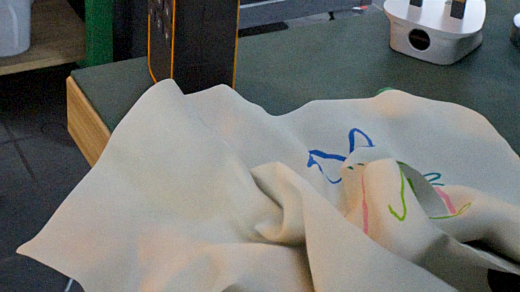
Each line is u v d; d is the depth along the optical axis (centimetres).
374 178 33.7
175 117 38.3
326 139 42.7
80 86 48.0
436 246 31.8
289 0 215.4
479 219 33.0
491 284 35.8
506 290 35.5
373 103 45.3
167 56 44.5
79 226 38.0
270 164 36.9
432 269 33.7
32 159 191.0
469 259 32.8
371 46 51.9
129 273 37.4
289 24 243.4
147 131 38.4
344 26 53.8
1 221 174.1
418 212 31.7
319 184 39.6
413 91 47.9
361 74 49.3
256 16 213.6
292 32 53.1
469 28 49.6
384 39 52.6
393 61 50.5
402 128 42.5
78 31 195.3
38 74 219.6
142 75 48.8
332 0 220.3
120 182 39.6
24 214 176.0
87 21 183.5
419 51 50.5
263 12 213.9
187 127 38.1
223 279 32.4
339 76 49.1
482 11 51.3
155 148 38.2
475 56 51.1
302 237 35.6
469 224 33.1
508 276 36.2
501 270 33.5
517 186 39.1
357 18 54.7
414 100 44.6
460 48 50.5
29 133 198.9
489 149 41.1
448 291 31.2
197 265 34.8
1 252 166.8
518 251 33.6
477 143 41.1
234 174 37.5
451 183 39.0
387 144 42.1
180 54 43.2
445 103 45.6
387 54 51.2
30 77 218.4
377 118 44.1
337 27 53.7
